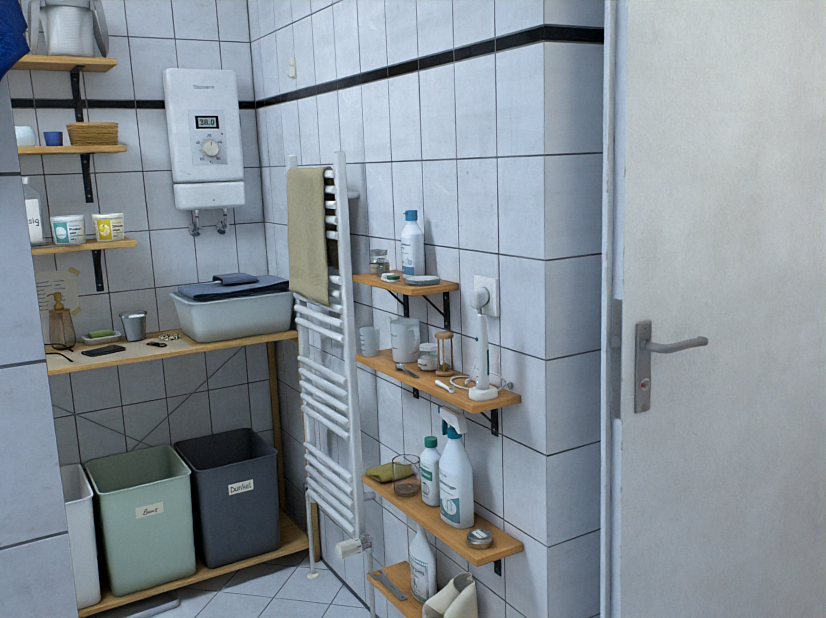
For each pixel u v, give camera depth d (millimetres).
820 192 1747
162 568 2540
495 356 1707
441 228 1833
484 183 1660
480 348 1602
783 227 1690
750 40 1542
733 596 1781
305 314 2404
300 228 2298
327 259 2297
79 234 2448
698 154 1507
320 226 2174
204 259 2812
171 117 2598
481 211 1683
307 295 2300
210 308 2506
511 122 1554
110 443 2739
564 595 1675
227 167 2710
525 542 1699
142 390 2768
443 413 1790
